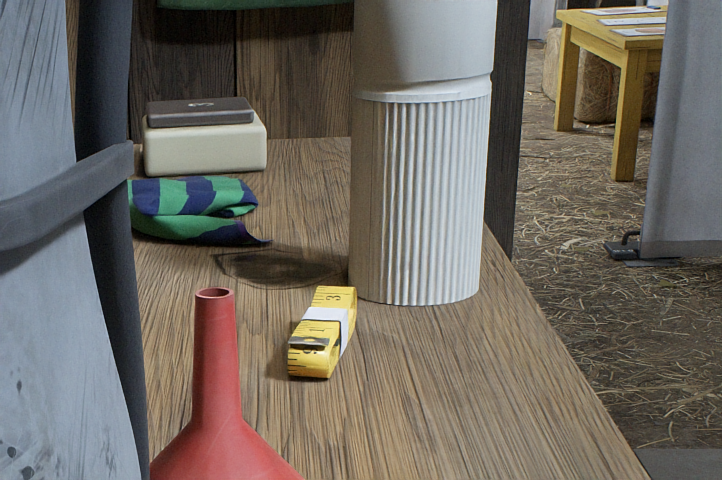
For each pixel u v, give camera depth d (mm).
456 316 751
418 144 734
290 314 773
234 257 896
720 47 3612
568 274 3807
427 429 601
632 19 5186
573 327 3371
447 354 693
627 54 4690
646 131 5721
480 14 712
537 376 655
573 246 4081
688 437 2693
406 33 714
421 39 712
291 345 666
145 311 795
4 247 105
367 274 782
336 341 690
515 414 612
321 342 658
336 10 2323
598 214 4421
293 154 1222
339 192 1063
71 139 129
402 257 764
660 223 3822
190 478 472
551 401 624
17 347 111
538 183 4913
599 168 5090
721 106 3673
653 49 4692
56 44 122
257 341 731
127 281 157
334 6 2321
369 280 783
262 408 637
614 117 5909
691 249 3842
